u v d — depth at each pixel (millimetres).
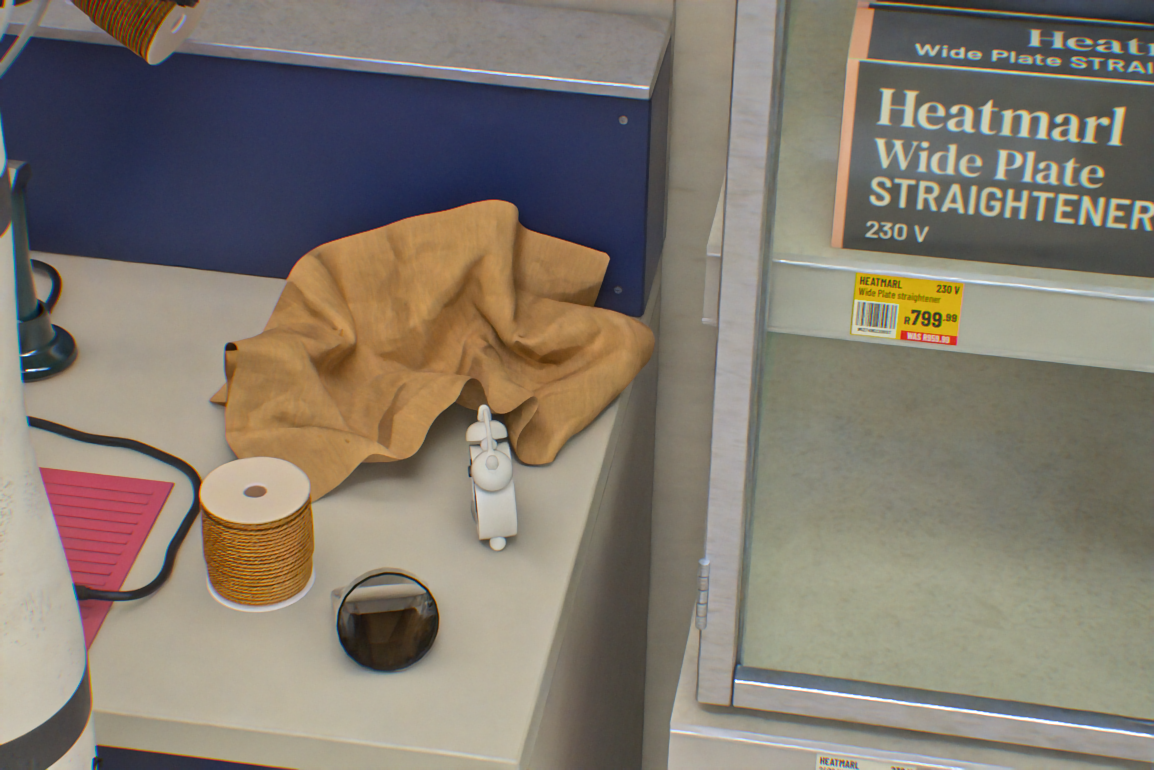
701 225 2011
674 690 2290
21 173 1768
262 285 1949
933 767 1523
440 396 1723
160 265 1970
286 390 1748
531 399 1748
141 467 1753
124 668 1581
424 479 1748
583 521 1713
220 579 1624
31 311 1828
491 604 1638
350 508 1719
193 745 1554
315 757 1543
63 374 1844
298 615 1626
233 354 1737
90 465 1754
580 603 1728
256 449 1732
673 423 2124
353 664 1588
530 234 1888
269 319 1849
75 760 1214
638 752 2278
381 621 1618
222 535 1598
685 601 2230
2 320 1086
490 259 1821
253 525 1588
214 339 1886
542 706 1592
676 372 2095
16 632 1149
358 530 1700
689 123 1961
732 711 1559
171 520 1705
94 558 1667
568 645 1688
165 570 1649
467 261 1821
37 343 1835
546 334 1830
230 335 1891
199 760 1576
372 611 1625
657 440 2137
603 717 1954
